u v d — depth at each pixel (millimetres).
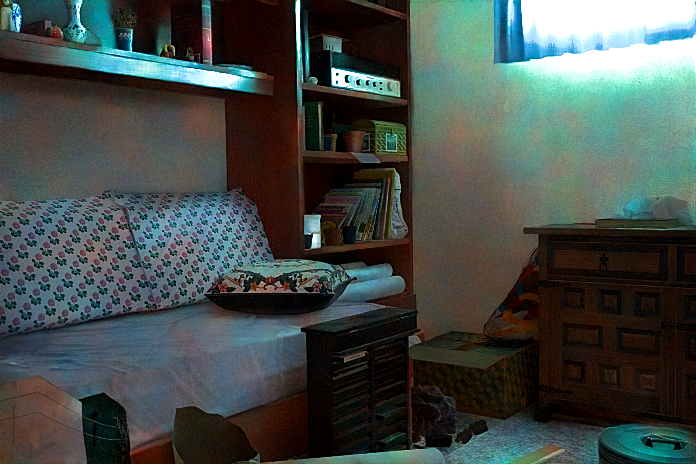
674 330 2668
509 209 3399
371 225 3517
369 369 2227
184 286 2675
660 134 2996
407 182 3661
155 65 2557
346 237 3316
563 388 2926
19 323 2152
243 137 3157
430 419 2832
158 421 1817
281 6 2995
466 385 3090
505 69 3377
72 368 1747
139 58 2497
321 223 3468
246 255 2963
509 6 3293
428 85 3619
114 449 1106
